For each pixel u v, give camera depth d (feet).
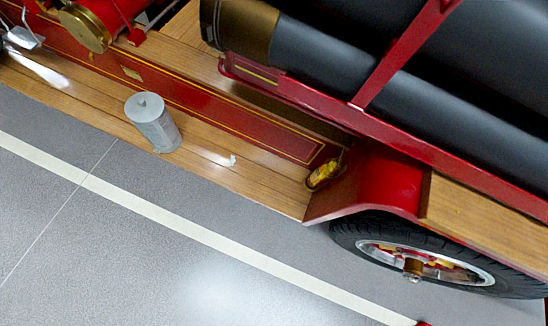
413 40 0.930
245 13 1.237
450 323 5.129
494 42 0.863
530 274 1.811
